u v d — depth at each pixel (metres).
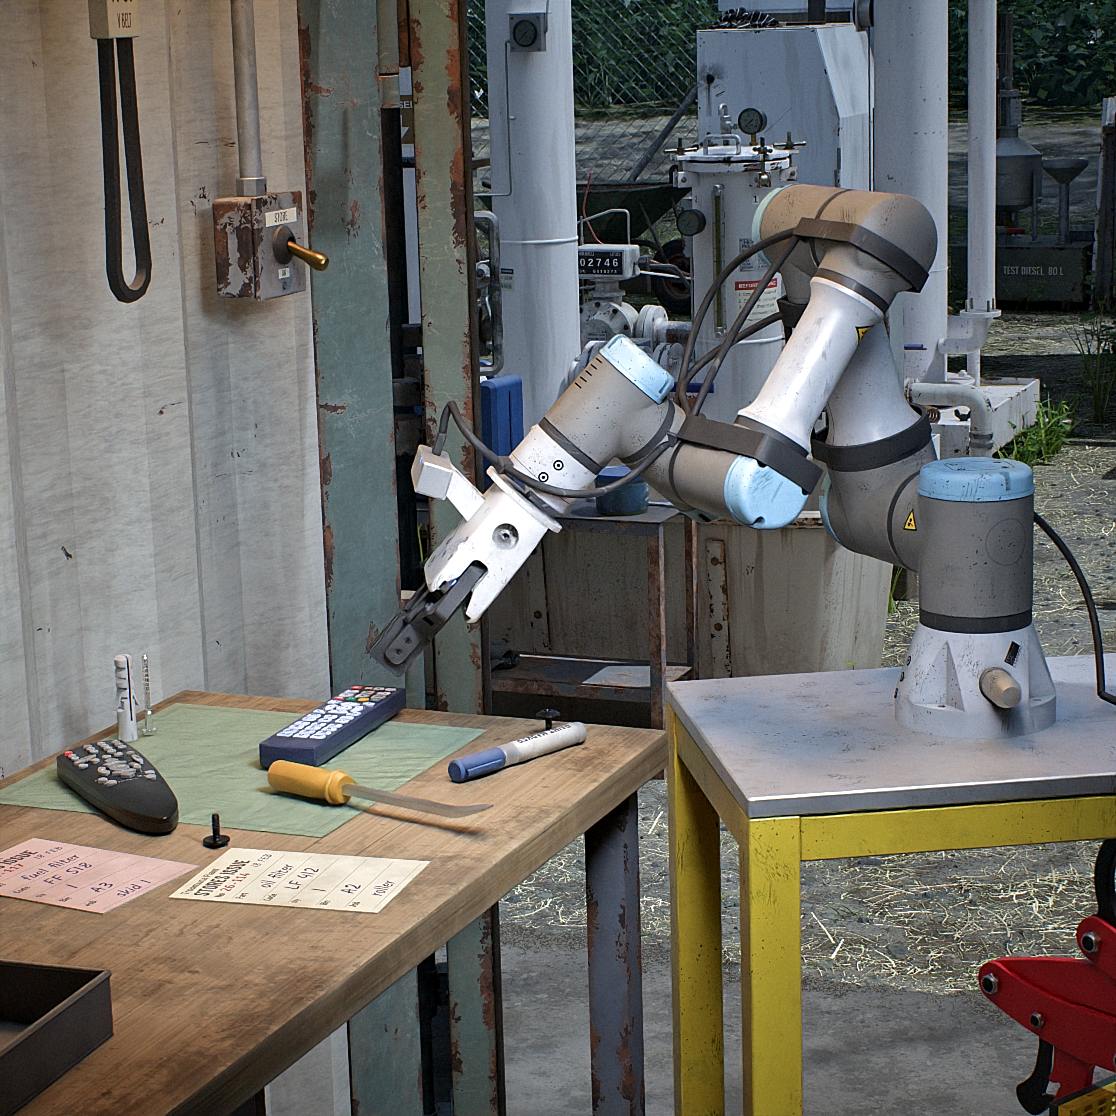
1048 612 6.515
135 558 2.241
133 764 1.993
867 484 2.161
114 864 1.833
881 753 2.044
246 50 2.297
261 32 2.393
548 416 2.082
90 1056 1.504
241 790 1.997
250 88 2.305
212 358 2.393
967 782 1.964
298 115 2.447
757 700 2.205
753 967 1.969
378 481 2.632
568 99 7.063
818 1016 4.007
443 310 2.696
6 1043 1.422
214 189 2.380
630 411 2.067
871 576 5.611
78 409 2.186
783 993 1.977
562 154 7.066
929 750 2.048
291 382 2.469
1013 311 12.341
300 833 1.890
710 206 6.869
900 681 2.126
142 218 2.075
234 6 2.291
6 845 1.886
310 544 2.515
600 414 2.063
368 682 2.636
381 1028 2.706
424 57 2.643
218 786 2.008
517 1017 4.038
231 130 2.388
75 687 2.213
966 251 12.372
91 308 2.180
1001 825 1.976
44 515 2.157
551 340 7.144
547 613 5.564
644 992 4.123
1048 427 8.608
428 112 2.654
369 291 2.591
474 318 2.700
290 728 2.082
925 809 1.965
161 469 2.256
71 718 2.210
